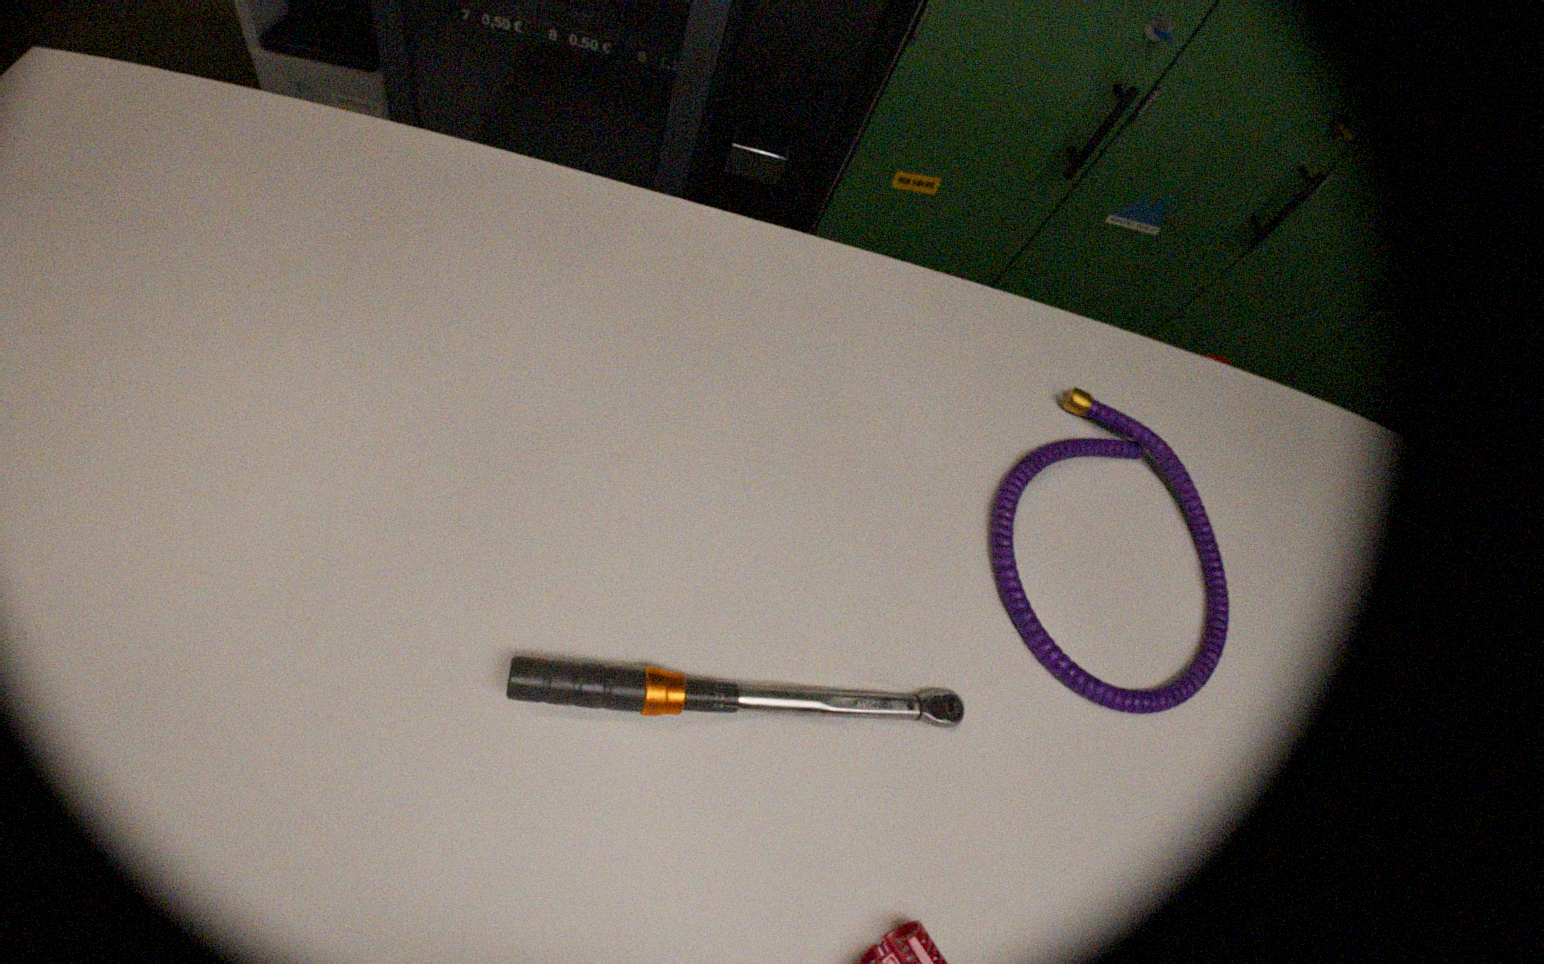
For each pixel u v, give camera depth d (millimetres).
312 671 380
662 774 381
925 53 746
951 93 778
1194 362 671
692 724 400
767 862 361
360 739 364
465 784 361
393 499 451
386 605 410
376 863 329
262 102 663
